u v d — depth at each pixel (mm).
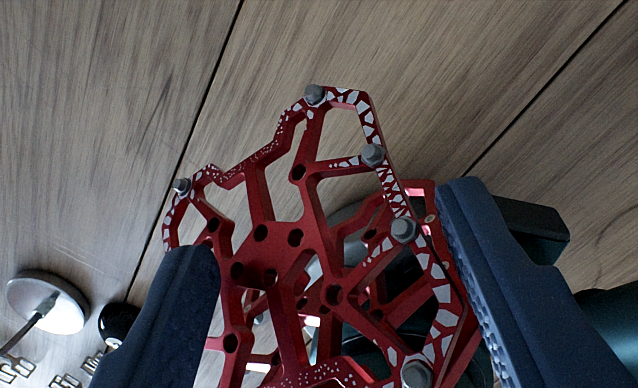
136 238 353
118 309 399
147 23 248
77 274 391
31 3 250
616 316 103
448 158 273
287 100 264
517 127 254
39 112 294
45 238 369
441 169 278
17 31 261
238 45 249
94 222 349
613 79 231
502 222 86
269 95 264
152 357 84
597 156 258
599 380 54
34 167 323
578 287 320
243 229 332
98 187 326
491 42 229
